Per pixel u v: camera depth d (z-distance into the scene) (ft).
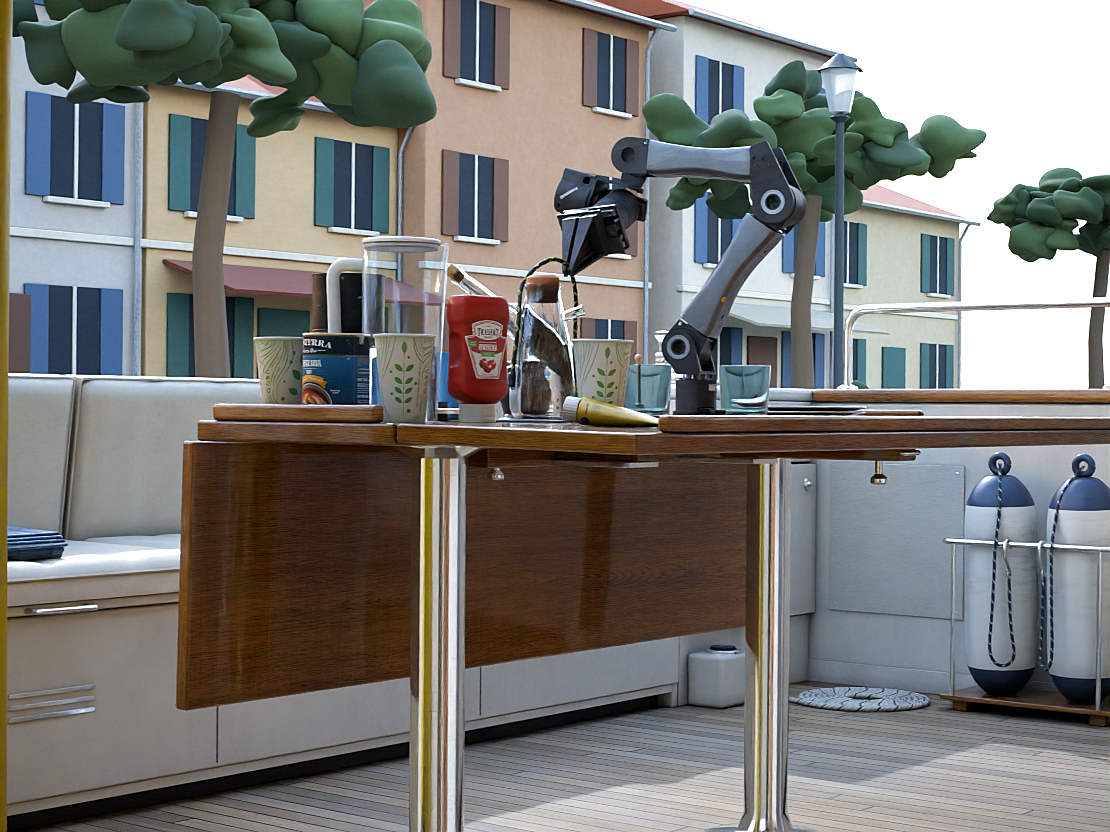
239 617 8.551
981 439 8.925
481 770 12.796
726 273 9.591
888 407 16.706
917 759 13.305
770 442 7.496
